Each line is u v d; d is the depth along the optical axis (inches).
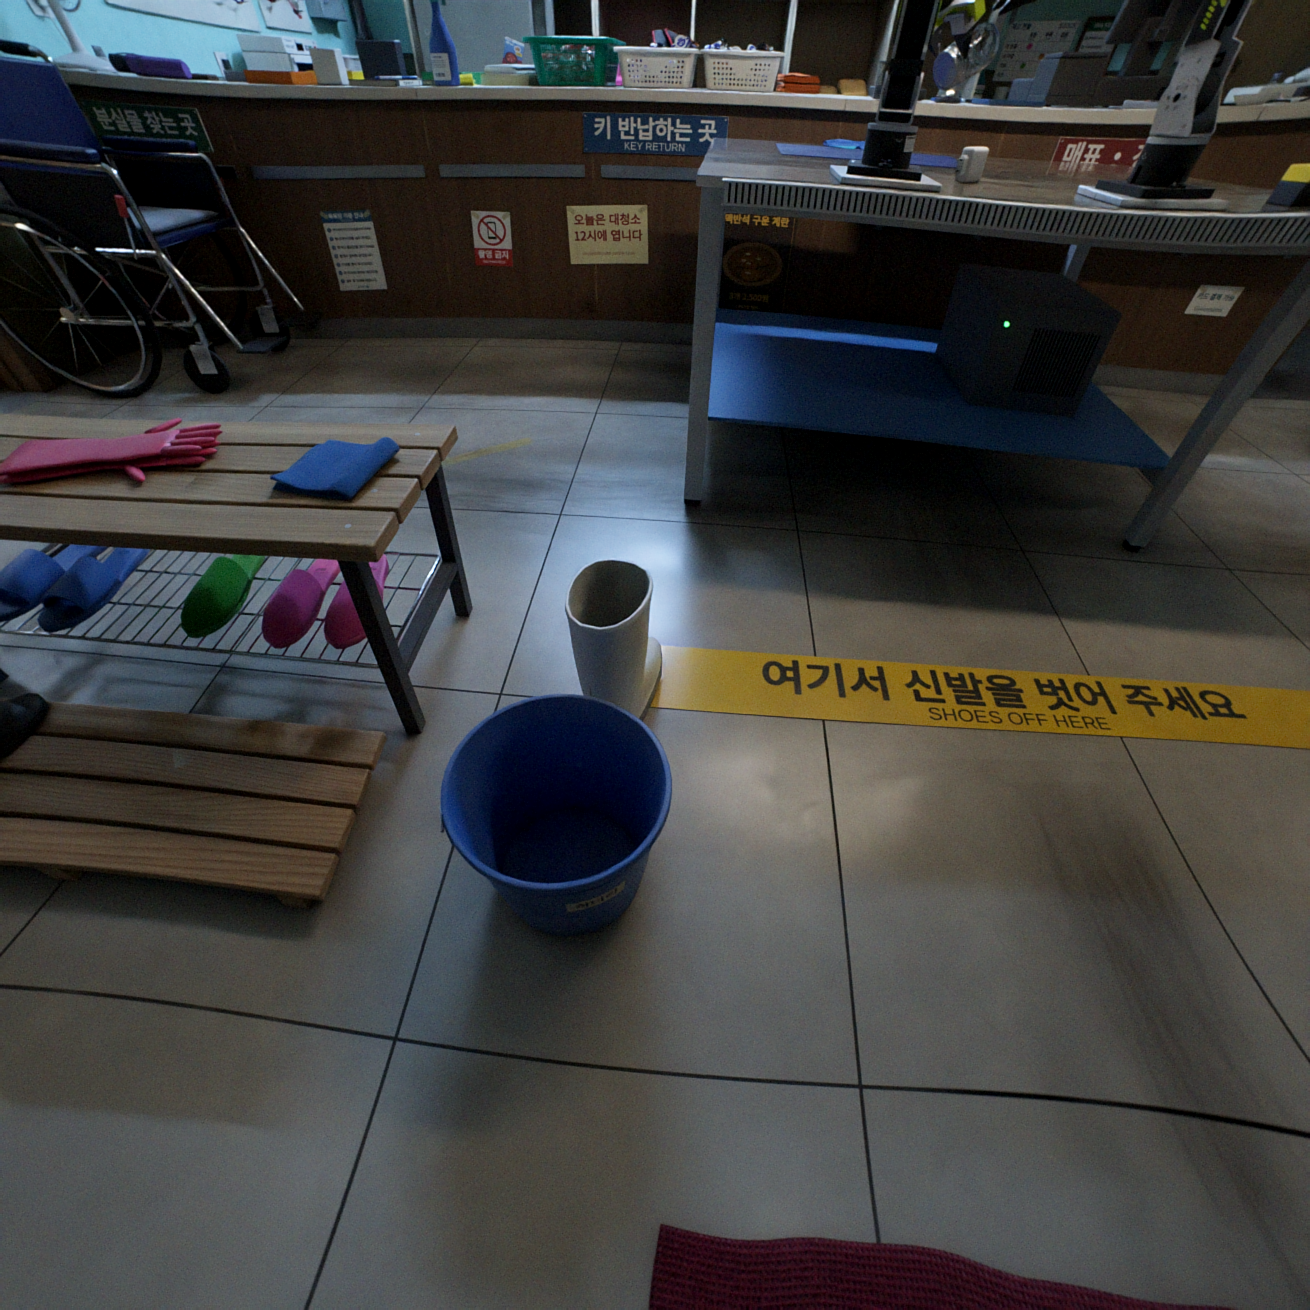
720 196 45.05
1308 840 38.29
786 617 53.35
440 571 47.60
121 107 81.25
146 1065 28.41
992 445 58.09
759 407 61.74
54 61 80.30
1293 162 75.22
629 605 39.76
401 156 82.83
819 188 42.57
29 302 84.23
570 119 78.59
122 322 79.63
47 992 30.60
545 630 51.65
